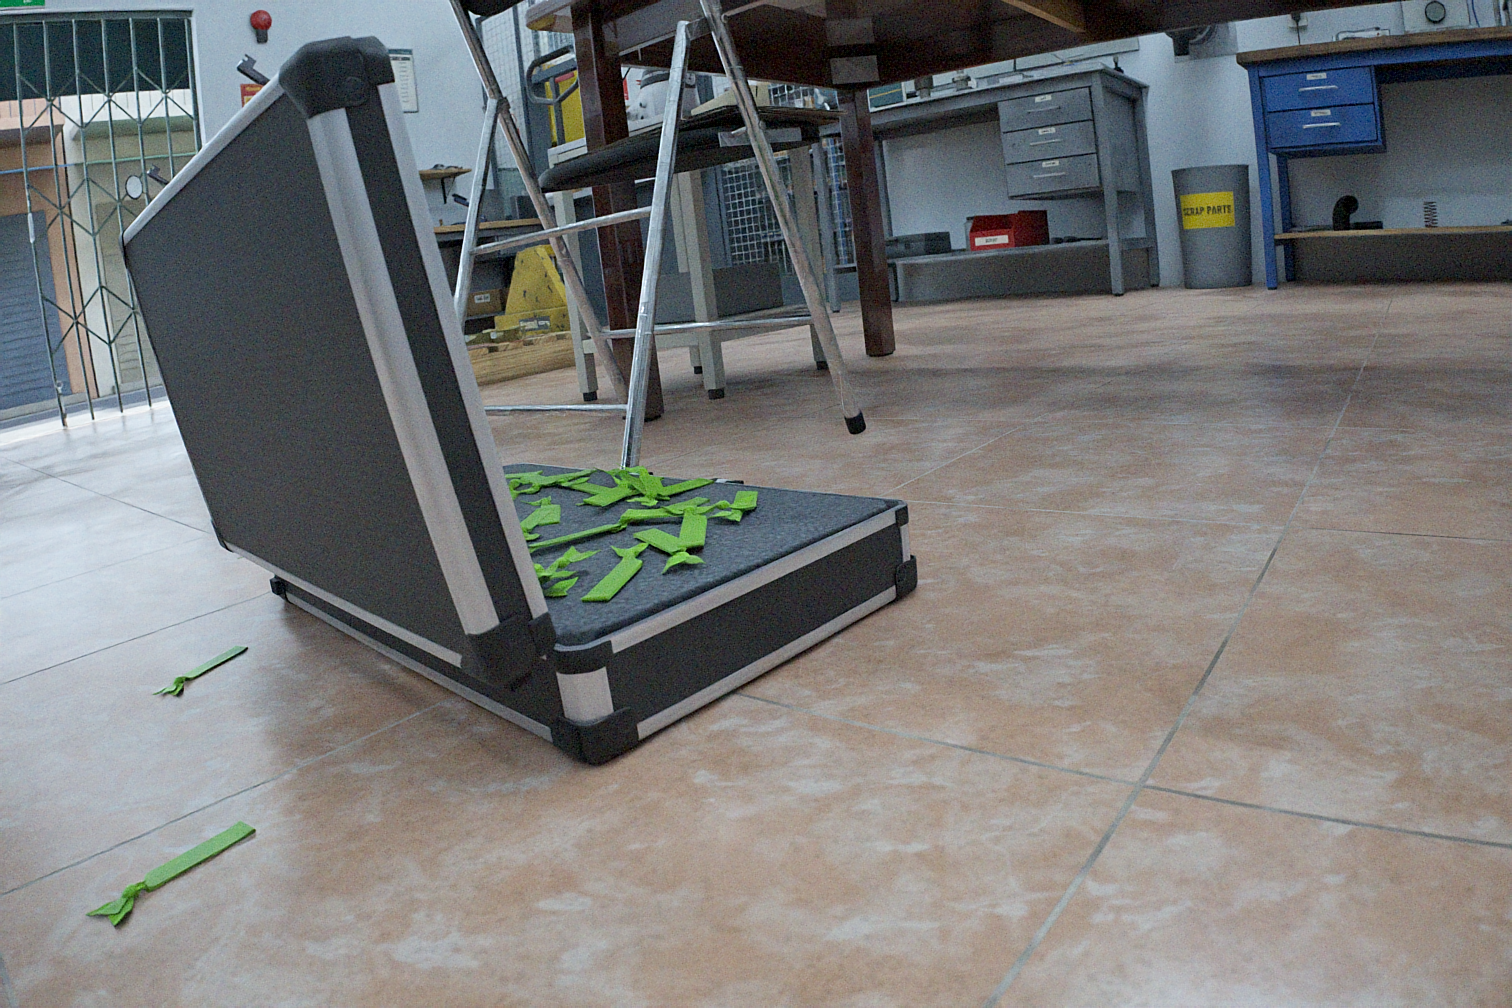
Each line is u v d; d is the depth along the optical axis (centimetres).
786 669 56.2
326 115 34.5
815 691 52.7
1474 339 149.4
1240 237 335.6
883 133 454.1
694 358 233.9
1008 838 36.3
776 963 30.9
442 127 640.2
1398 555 57.8
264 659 67.0
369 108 35.8
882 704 50.0
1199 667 48.0
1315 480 78.4
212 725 55.3
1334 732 38.8
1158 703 45.1
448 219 650.4
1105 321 250.5
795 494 70.7
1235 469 85.9
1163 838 34.2
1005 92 354.9
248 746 52.0
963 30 190.9
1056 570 66.5
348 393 41.7
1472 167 292.0
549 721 48.6
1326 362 141.9
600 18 149.7
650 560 57.7
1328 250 338.5
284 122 36.8
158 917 34.8
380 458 41.7
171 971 31.2
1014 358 190.8
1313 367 138.5
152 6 469.7
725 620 52.6
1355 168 323.0
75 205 1031.0
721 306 192.6
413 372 38.2
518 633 42.5
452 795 45.0
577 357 205.6
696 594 51.4
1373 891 28.0
